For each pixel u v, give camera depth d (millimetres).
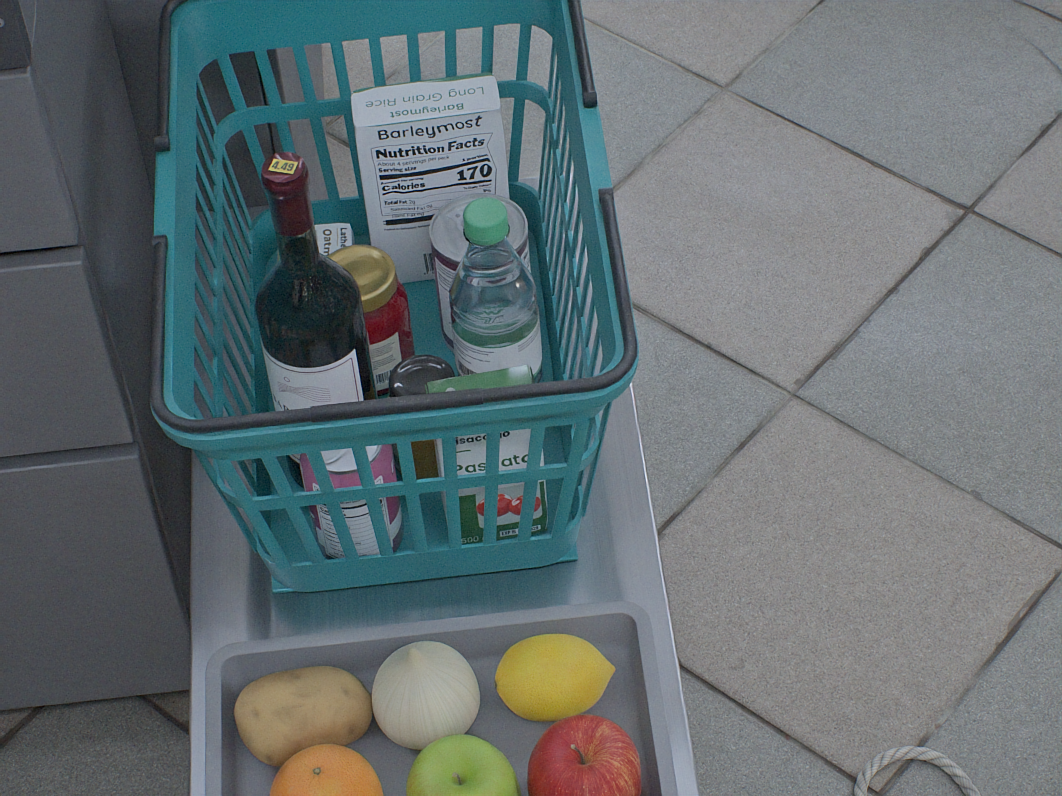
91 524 1832
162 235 1545
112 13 1866
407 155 1732
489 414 1445
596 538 1657
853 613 2126
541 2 1741
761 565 2168
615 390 1448
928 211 2472
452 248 1706
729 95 2614
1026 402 2285
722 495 2227
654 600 1618
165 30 1690
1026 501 2202
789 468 2245
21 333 1663
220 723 1527
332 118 2626
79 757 2067
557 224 1875
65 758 2067
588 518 1670
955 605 2126
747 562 2172
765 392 2312
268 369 1611
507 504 1624
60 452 1784
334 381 1595
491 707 1561
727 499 2224
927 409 2286
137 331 1826
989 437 2258
